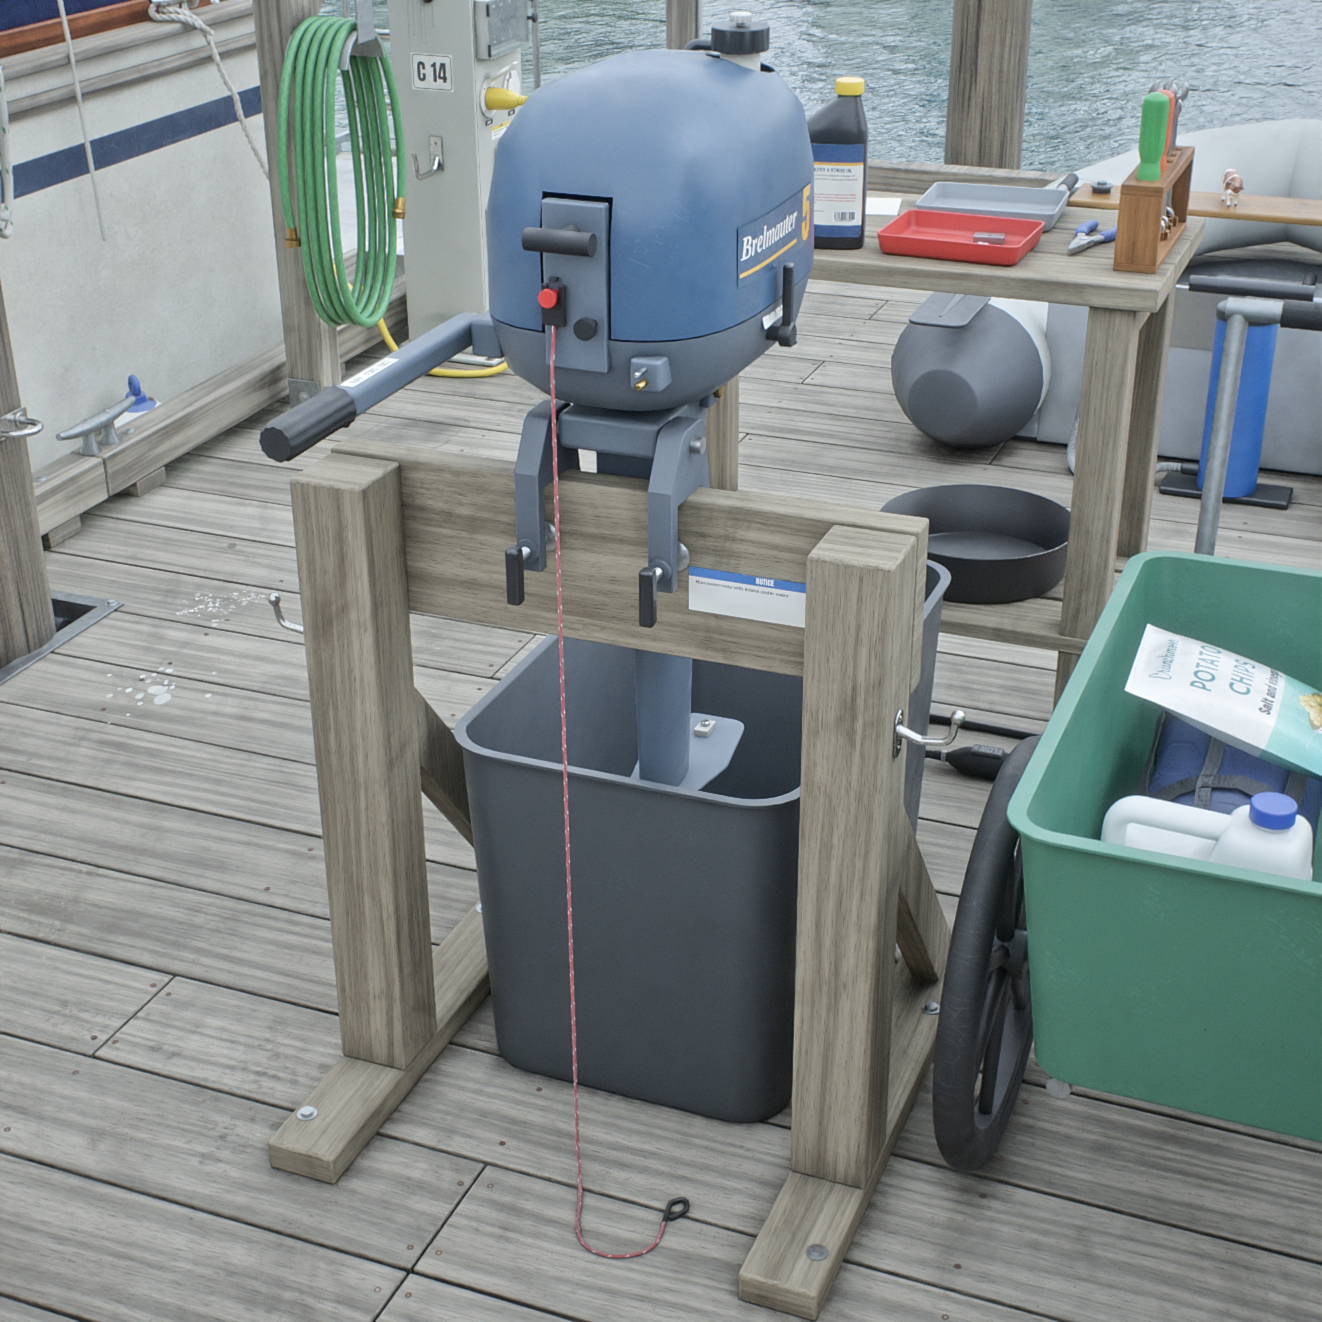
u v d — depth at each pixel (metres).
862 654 1.985
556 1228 2.273
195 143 4.903
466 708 3.405
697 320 1.966
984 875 2.099
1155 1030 1.940
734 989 2.333
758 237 2.010
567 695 2.638
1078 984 1.947
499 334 2.051
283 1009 2.647
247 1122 2.443
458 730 2.359
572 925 2.383
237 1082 2.512
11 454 3.458
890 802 2.082
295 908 2.862
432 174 4.887
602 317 1.958
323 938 2.792
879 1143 2.305
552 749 2.614
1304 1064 1.894
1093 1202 2.307
